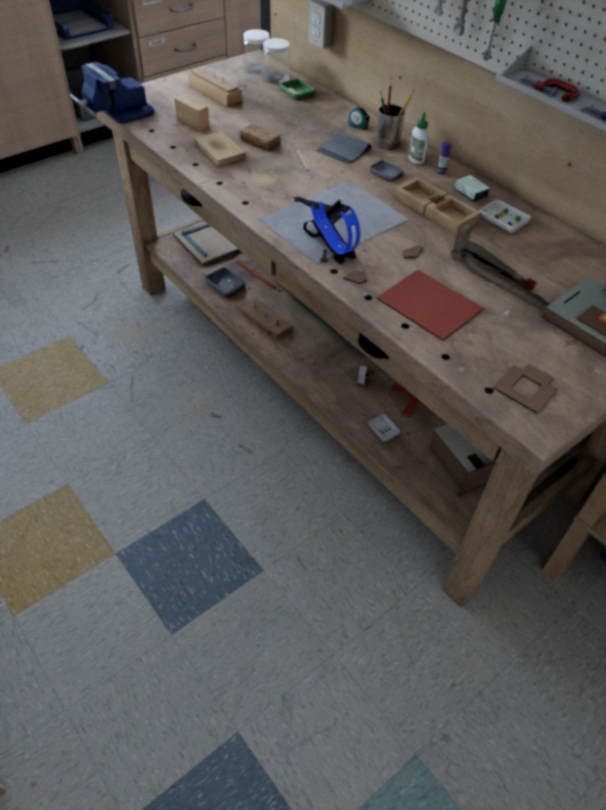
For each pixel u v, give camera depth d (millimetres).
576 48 1488
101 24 3192
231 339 2518
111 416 2256
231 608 1826
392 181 1852
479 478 1771
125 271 2765
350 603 1845
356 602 1847
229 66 2310
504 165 1820
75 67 3634
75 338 2497
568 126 1622
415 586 1884
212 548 1943
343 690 1692
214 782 1549
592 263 1633
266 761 1581
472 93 1793
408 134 2031
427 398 1526
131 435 2205
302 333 2191
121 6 3131
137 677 1698
